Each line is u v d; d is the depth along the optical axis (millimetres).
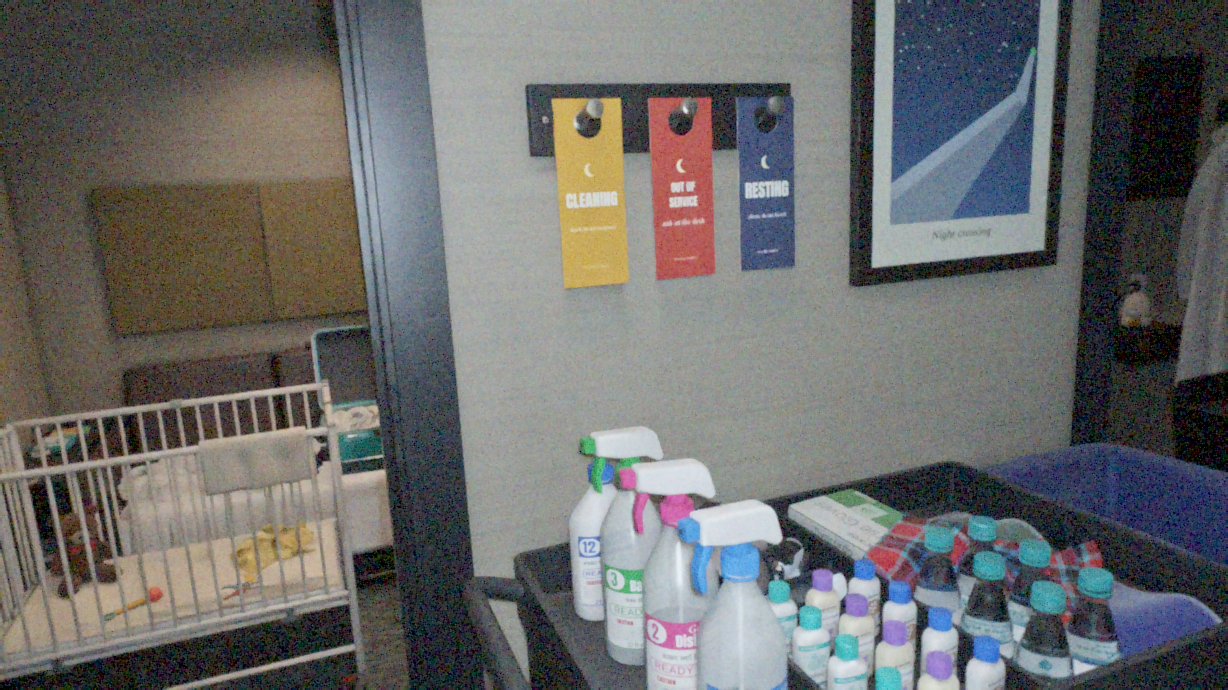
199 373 3509
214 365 3529
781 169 1122
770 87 1133
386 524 3155
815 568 1130
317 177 3642
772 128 1145
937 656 771
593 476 911
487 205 1033
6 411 2936
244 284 3574
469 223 1029
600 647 983
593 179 1024
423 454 1040
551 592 1109
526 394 1097
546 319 1089
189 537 2894
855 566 962
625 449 911
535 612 986
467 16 985
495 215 1039
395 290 992
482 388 1072
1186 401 2617
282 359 3626
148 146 3382
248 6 3429
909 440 1362
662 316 1152
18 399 3067
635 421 1165
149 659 2776
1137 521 1406
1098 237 1419
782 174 1124
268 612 2377
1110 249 1435
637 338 1143
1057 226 1373
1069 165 1389
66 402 3432
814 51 1169
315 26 3535
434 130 994
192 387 3503
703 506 1145
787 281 1219
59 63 3222
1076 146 1387
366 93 942
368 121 955
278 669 2678
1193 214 3329
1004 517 1253
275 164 3570
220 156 3486
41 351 3367
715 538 671
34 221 3281
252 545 2752
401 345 1006
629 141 1070
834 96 1194
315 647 2798
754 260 1130
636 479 790
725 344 1198
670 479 795
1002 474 1344
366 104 953
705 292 1171
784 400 1254
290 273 3636
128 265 3398
